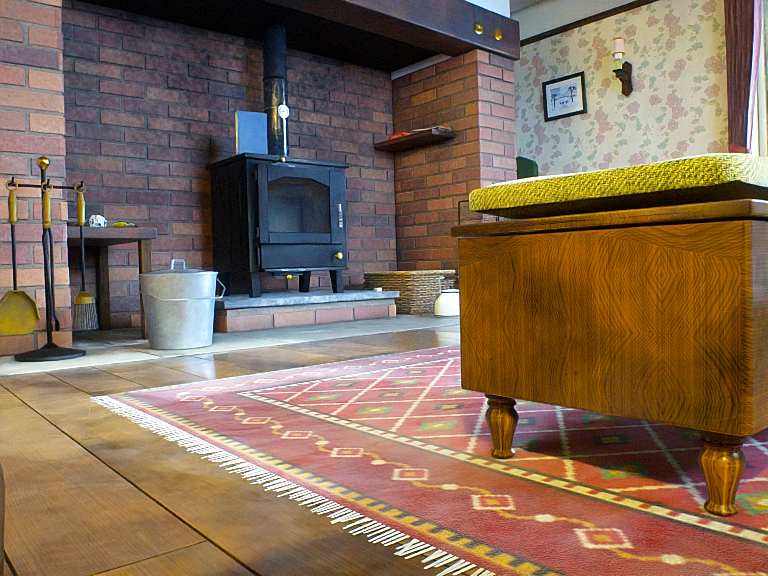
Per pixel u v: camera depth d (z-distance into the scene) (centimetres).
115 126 297.8
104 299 289.5
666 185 61.4
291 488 74.4
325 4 294.1
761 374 57.4
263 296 299.5
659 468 75.6
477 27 349.8
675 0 398.1
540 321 72.9
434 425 100.3
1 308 185.3
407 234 405.8
